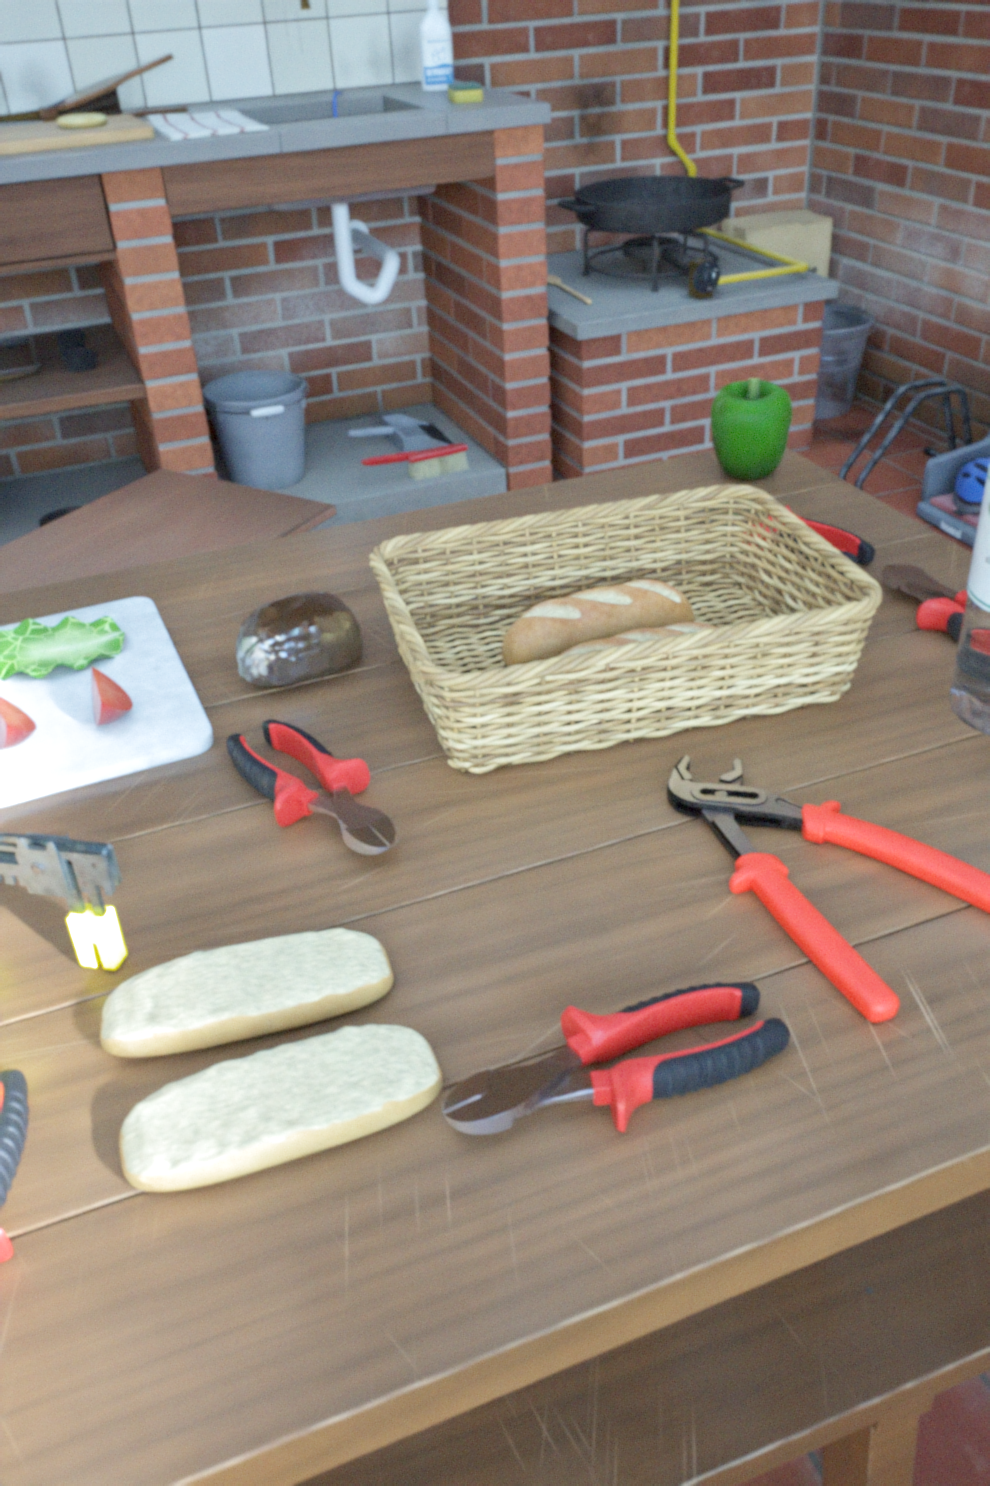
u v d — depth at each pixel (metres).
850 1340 0.820
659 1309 0.547
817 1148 0.591
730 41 3.378
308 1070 0.620
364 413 3.519
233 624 1.063
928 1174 0.578
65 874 0.679
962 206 3.131
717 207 3.027
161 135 2.534
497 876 0.770
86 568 1.876
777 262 3.284
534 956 0.709
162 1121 0.599
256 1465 0.490
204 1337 0.526
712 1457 0.763
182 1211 0.579
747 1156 0.589
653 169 3.477
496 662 0.988
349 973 0.675
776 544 1.007
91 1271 0.555
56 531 1.998
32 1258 0.562
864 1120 0.603
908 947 0.701
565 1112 0.616
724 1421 0.781
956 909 0.726
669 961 0.700
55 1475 0.482
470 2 3.086
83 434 3.258
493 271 2.899
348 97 2.927
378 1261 0.552
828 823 0.775
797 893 0.721
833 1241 0.575
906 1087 0.619
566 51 3.235
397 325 3.427
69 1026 0.680
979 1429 1.203
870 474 3.183
